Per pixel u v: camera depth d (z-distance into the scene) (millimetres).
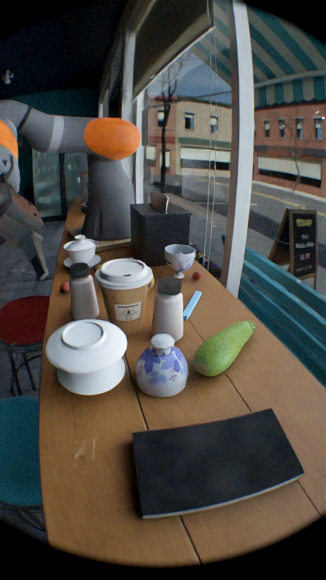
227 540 141
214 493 184
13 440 464
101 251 854
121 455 248
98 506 182
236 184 776
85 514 170
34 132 631
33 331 884
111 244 861
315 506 153
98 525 159
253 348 427
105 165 881
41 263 309
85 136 711
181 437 254
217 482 197
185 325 492
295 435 256
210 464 218
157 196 760
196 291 595
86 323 344
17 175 322
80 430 276
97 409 310
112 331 338
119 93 2014
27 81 3395
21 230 318
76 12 1454
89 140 722
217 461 221
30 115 590
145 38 1288
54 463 225
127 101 1914
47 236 4286
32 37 1788
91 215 897
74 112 4777
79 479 211
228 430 259
